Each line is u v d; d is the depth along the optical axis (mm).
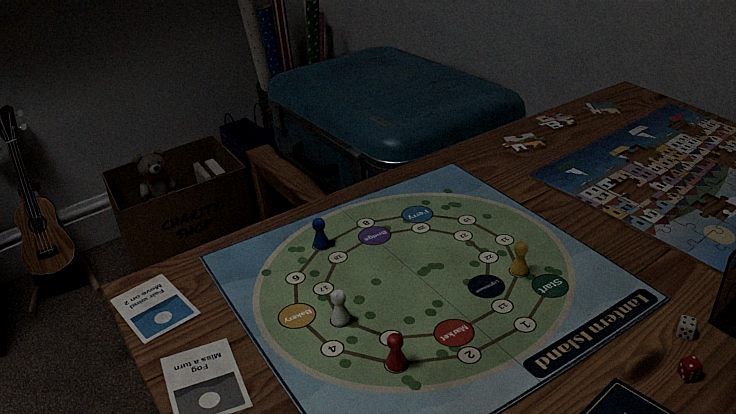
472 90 1234
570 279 566
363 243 644
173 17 1859
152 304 584
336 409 459
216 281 606
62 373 1494
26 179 1650
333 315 538
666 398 435
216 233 1859
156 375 503
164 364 513
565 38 1209
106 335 1618
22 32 1599
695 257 573
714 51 929
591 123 861
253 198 1976
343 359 504
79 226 1945
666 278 557
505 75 1406
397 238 647
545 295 551
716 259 566
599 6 1103
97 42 1751
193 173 2063
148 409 1384
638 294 538
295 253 638
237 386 487
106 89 1833
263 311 563
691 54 971
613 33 1101
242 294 586
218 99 2078
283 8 1965
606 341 493
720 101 955
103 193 1971
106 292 606
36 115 1731
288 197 1446
